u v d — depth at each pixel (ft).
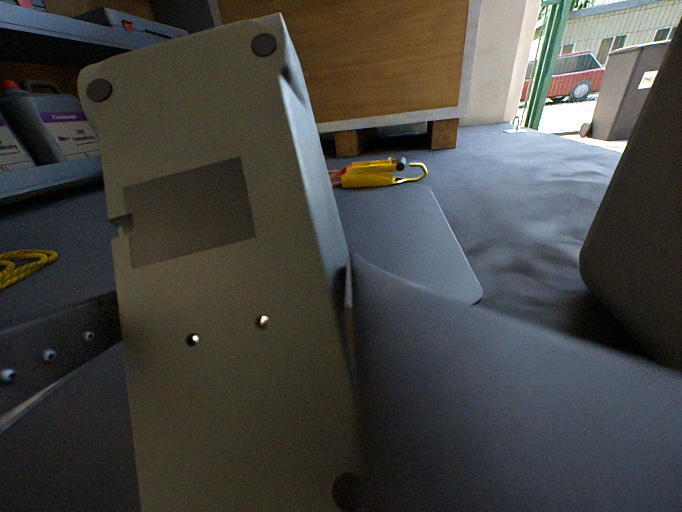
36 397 0.601
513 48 3.905
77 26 2.686
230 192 0.266
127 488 0.433
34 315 0.220
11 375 0.190
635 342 0.557
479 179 1.719
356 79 2.693
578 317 0.633
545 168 1.761
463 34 2.316
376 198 1.582
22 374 0.199
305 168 0.275
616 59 9.763
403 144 3.537
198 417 0.234
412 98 2.661
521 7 3.666
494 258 0.896
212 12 2.689
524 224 1.088
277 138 0.272
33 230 1.922
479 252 0.940
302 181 0.263
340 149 3.122
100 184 3.618
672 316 0.427
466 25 2.281
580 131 11.704
